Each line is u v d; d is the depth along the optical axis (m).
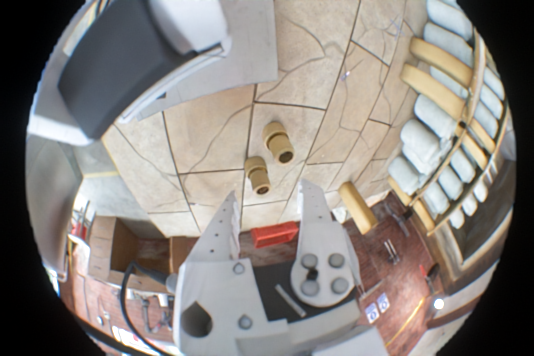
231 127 0.199
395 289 1.374
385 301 1.249
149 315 0.761
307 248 0.051
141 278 0.745
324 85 0.190
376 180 0.504
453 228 0.557
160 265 1.265
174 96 0.130
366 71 0.184
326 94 0.201
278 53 0.146
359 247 1.967
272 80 0.154
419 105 0.249
